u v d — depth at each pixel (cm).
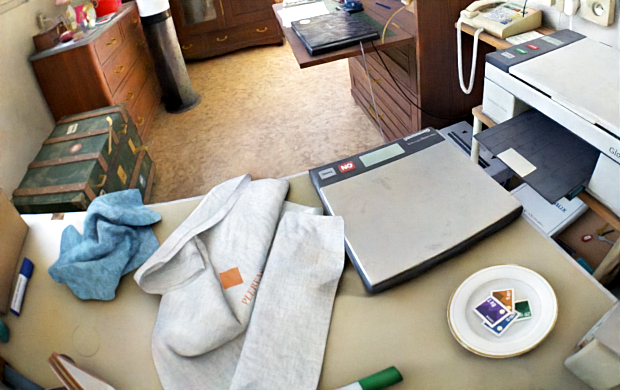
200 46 301.8
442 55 119.1
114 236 34.1
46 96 122.1
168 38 209.3
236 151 178.9
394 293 33.3
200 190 147.3
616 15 75.2
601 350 14.2
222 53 313.0
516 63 64.4
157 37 203.2
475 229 38.1
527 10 100.5
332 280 34.3
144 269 31.2
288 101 230.3
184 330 24.0
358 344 26.6
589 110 45.5
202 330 24.7
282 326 27.6
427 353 24.7
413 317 29.7
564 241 73.3
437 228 39.3
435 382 20.8
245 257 37.2
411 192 46.3
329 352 25.6
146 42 225.7
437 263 35.4
